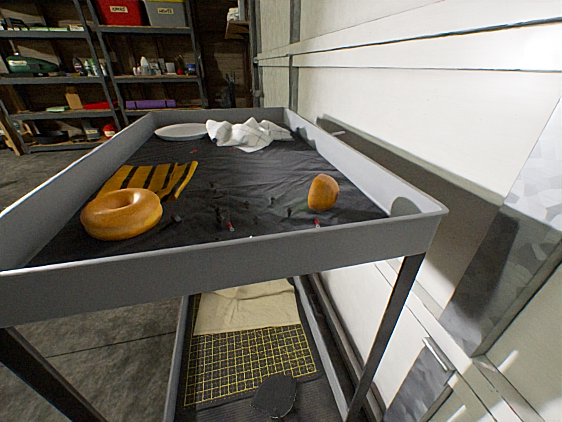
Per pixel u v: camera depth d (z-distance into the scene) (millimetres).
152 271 211
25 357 233
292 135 764
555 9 237
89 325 1069
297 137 743
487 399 357
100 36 2713
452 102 391
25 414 790
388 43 479
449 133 404
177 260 211
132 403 822
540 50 252
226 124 706
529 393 327
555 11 237
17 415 788
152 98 3597
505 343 352
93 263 190
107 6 2640
